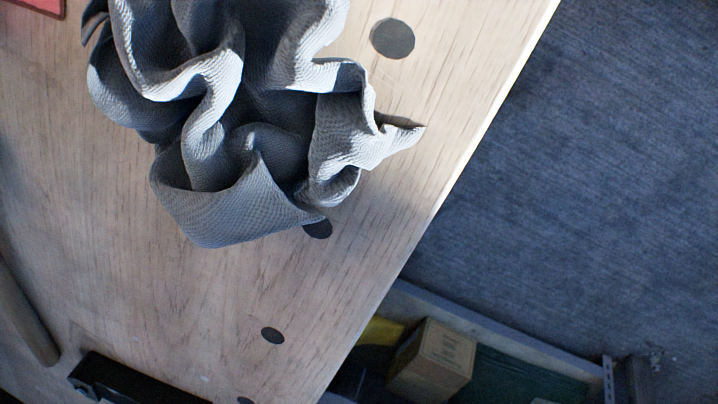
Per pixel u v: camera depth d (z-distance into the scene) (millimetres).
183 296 372
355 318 332
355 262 302
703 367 1434
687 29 917
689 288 1280
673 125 1045
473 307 1532
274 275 328
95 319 438
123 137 294
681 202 1145
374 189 268
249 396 435
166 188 240
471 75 218
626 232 1239
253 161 238
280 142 241
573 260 1335
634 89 1028
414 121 239
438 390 1425
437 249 1437
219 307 366
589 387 1470
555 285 1401
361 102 218
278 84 220
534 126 1149
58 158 323
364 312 326
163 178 247
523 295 1453
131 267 370
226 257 331
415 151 248
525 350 1441
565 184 1212
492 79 217
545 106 1114
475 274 1454
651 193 1157
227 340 390
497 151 1213
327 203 243
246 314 362
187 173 244
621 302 1373
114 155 305
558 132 1140
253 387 423
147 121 237
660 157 1098
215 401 461
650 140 1083
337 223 288
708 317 1317
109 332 444
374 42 221
